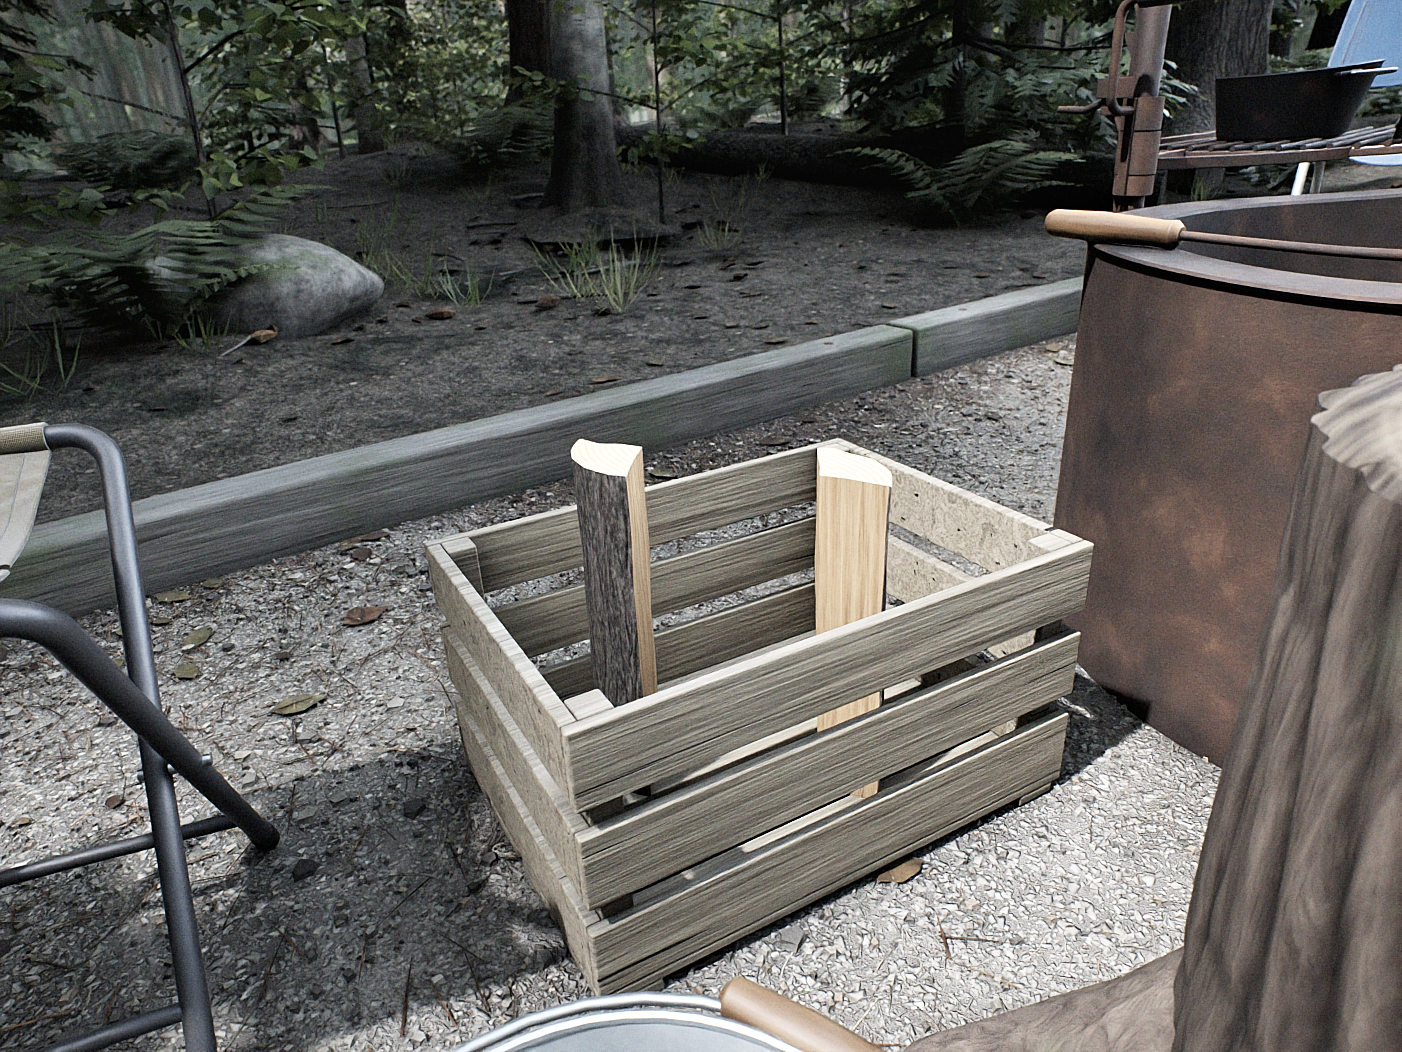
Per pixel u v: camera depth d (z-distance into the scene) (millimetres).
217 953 728
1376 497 286
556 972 698
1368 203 1168
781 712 636
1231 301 744
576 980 690
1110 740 907
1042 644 765
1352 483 306
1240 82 1422
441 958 715
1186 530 834
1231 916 375
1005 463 1587
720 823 645
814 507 1462
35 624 418
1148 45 1144
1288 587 357
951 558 1277
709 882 661
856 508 715
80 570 1245
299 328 2611
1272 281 719
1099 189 4232
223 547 1345
